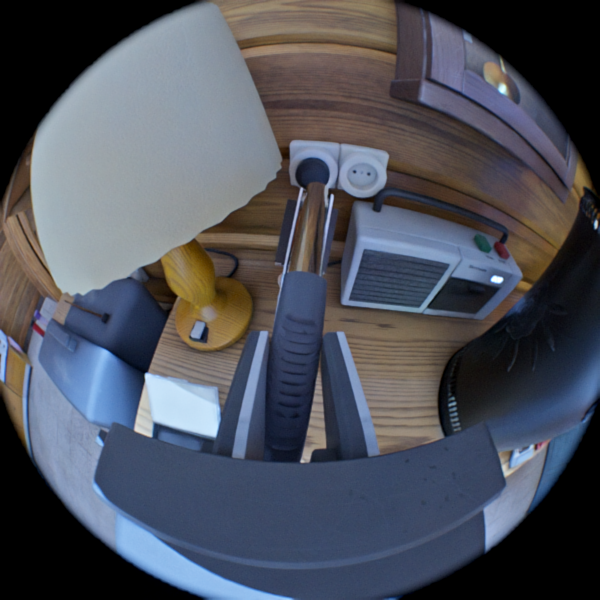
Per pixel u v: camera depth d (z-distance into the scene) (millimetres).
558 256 83
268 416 76
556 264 85
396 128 203
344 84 164
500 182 202
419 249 228
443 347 302
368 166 238
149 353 416
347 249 312
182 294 236
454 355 288
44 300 1325
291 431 74
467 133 166
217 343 290
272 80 166
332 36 98
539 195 168
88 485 397
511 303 351
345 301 333
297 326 90
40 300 1233
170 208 82
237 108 83
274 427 74
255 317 335
